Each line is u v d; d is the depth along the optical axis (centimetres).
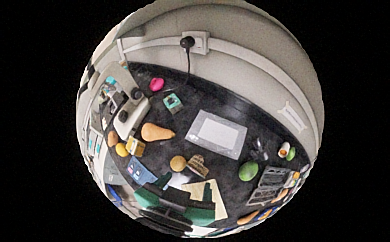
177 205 5.3
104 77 11.6
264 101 26.9
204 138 31.2
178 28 19.3
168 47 30.1
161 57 38.1
